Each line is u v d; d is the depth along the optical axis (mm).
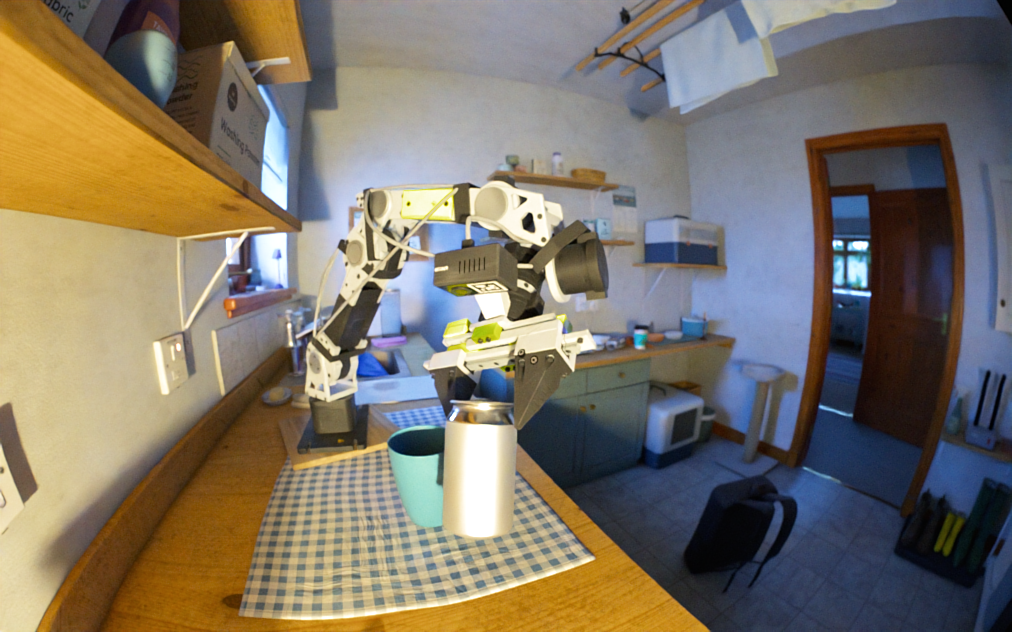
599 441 1901
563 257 386
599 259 375
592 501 1751
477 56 1594
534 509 437
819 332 1558
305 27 1110
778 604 801
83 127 79
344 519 401
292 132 1333
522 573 321
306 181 1587
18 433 95
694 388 2398
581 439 1845
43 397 144
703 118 2146
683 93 1010
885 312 1743
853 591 657
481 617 263
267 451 559
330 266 536
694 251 2081
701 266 2093
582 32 1340
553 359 310
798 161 1539
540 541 373
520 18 1254
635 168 2247
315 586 278
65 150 85
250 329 882
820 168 1415
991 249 436
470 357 379
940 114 535
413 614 263
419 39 1389
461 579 313
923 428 1281
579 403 1805
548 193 2049
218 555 282
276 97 1005
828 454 1706
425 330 1909
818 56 978
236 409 692
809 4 391
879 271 1777
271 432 639
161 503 316
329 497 446
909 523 745
